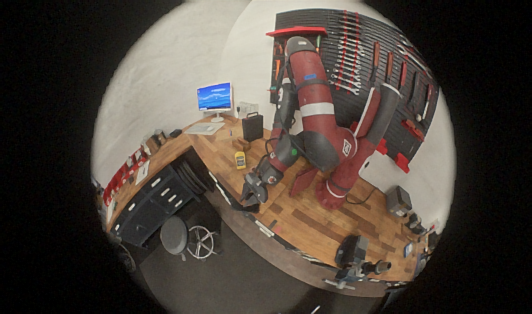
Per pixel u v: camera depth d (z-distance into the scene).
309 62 0.196
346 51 0.263
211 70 0.891
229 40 0.580
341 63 0.332
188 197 1.027
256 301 0.405
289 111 0.409
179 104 0.884
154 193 0.579
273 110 0.907
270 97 0.813
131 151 0.457
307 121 0.268
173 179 0.777
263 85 0.799
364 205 0.481
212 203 1.252
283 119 0.422
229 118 1.268
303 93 0.242
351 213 0.454
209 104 1.052
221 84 0.887
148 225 0.476
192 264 0.580
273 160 0.337
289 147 0.323
